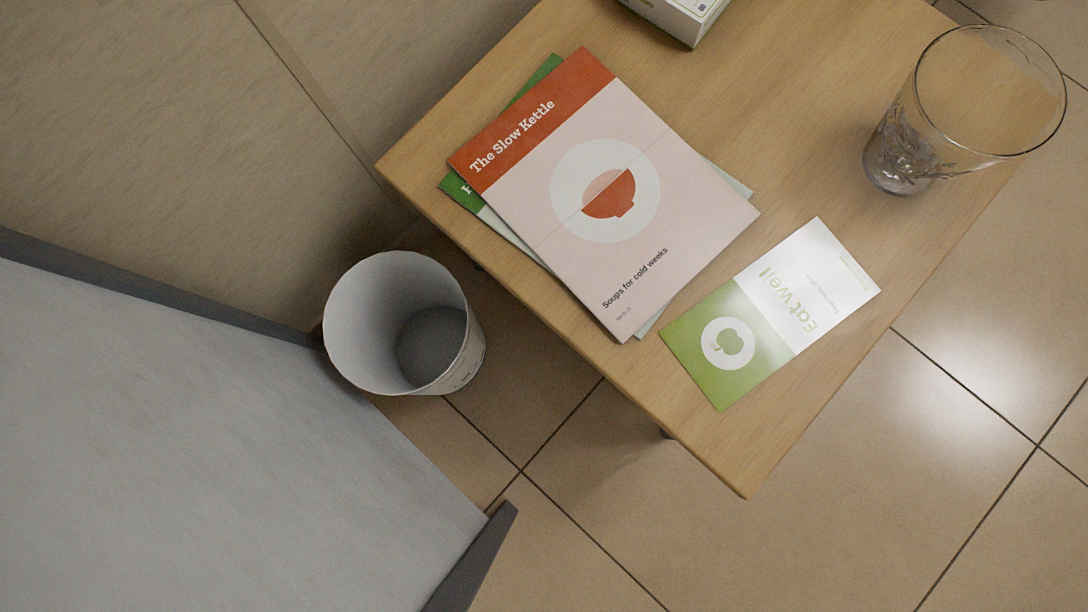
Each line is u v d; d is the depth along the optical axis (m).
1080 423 1.007
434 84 0.769
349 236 0.869
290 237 0.754
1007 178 0.647
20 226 0.460
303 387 0.664
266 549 0.339
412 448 0.823
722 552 0.980
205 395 0.448
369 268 0.808
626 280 0.624
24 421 0.274
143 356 0.423
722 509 0.993
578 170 0.649
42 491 0.247
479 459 1.018
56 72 0.403
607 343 0.621
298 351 0.784
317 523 0.414
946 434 1.009
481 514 0.812
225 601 0.277
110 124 0.459
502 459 1.018
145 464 0.318
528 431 1.026
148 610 0.238
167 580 0.260
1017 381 1.023
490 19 0.767
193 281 0.665
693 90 0.676
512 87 0.682
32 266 0.407
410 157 0.668
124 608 0.230
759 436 0.599
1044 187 1.091
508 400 1.037
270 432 0.485
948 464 0.999
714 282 0.631
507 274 0.638
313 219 0.766
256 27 0.500
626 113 0.661
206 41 0.475
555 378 1.043
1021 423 1.010
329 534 0.415
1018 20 1.159
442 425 1.031
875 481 0.997
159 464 0.328
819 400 0.605
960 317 1.047
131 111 0.466
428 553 0.532
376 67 0.657
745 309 0.624
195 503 0.323
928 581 0.964
